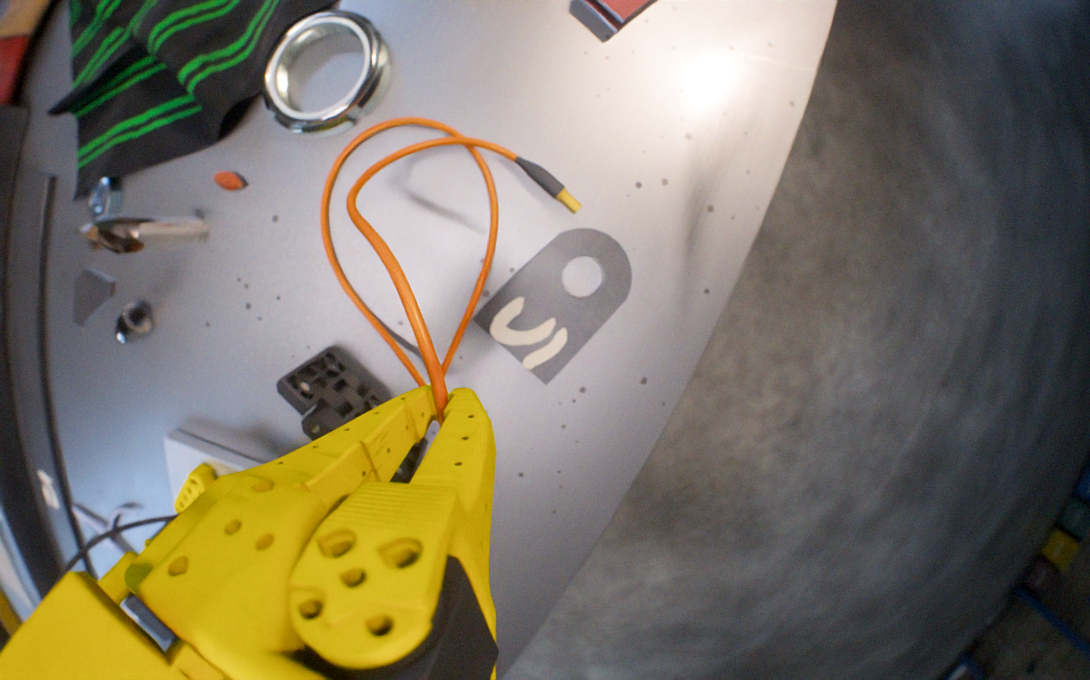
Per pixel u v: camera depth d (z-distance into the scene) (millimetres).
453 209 214
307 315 220
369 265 217
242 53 165
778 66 203
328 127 181
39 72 118
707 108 210
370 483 61
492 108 200
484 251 222
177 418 227
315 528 54
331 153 196
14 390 192
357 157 199
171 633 111
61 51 120
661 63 200
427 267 221
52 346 193
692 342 251
